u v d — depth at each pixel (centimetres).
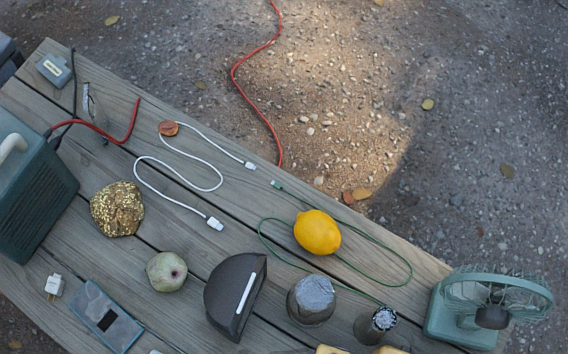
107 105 110.3
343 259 97.5
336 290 95.5
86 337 90.1
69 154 105.3
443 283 78.0
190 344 90.7
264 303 94.2
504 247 182.9
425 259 98.1
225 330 78.8
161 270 88.9
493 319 73.4
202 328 92.0
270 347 90.9
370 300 94.9
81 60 115.4
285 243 98.9
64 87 112.2
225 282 82.4
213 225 99.1
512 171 195.2
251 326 92.4
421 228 185.4
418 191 191.4
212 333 91.6
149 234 98.9
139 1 226.9
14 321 166.2
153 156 105.5
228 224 100.1
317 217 93.5
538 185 193.8
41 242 97.3
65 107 110.1
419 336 92.0
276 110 203.6
